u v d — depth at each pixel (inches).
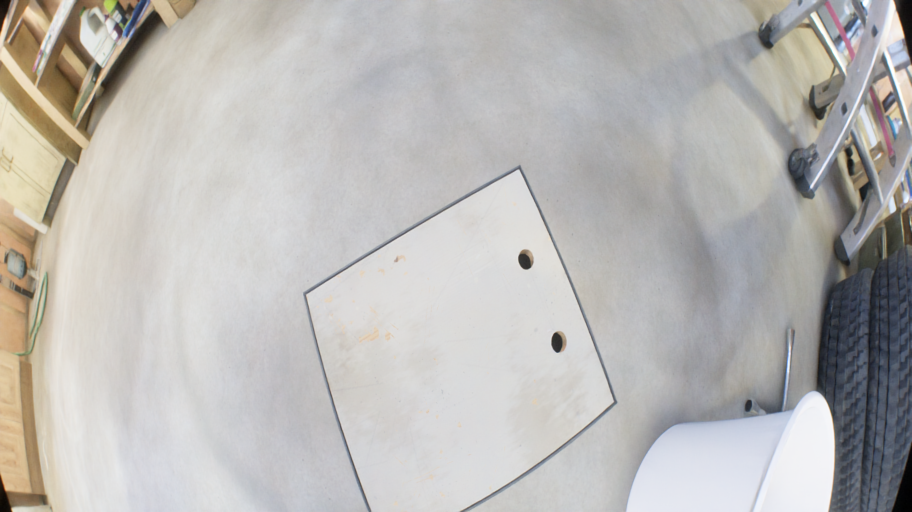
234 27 25.07
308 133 20.24
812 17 12.33
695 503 8.11
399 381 16.17
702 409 14.56
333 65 21.79
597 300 16.76
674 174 18.65
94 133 26.00
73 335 16.57
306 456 15.06
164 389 15.74
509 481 14.65
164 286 17.83
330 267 17.75
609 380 15.63
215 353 16.53
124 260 18.69
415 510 14.40
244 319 17.08
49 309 17.60
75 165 25.26
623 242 17.54
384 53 21.77
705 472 8.57
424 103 20.34
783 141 19.84
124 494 12.69
